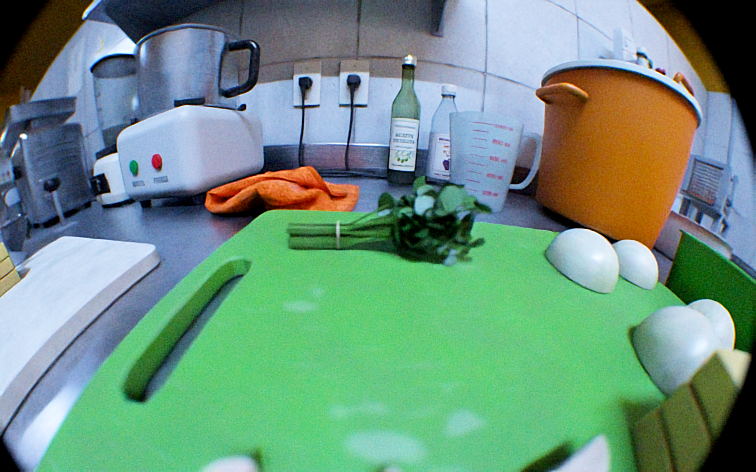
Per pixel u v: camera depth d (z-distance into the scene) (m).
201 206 0.283
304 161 0.529
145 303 0.099
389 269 0.123
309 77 0.424
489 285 0.111
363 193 0.349
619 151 0.162
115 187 0.303
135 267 0.113
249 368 0.063
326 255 0.134
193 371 0.057
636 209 0.168
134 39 0.236
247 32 0.367
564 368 0.059
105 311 0.084
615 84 0.124
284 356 0.069
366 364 0.069
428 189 0.133
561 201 0.283
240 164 0.357
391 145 0.412
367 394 0.059
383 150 0.504
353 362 0.069
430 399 0.057
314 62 0.414
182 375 0.055
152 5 0.191
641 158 0.138
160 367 0.067
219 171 0.301
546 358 0.065
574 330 0.075
